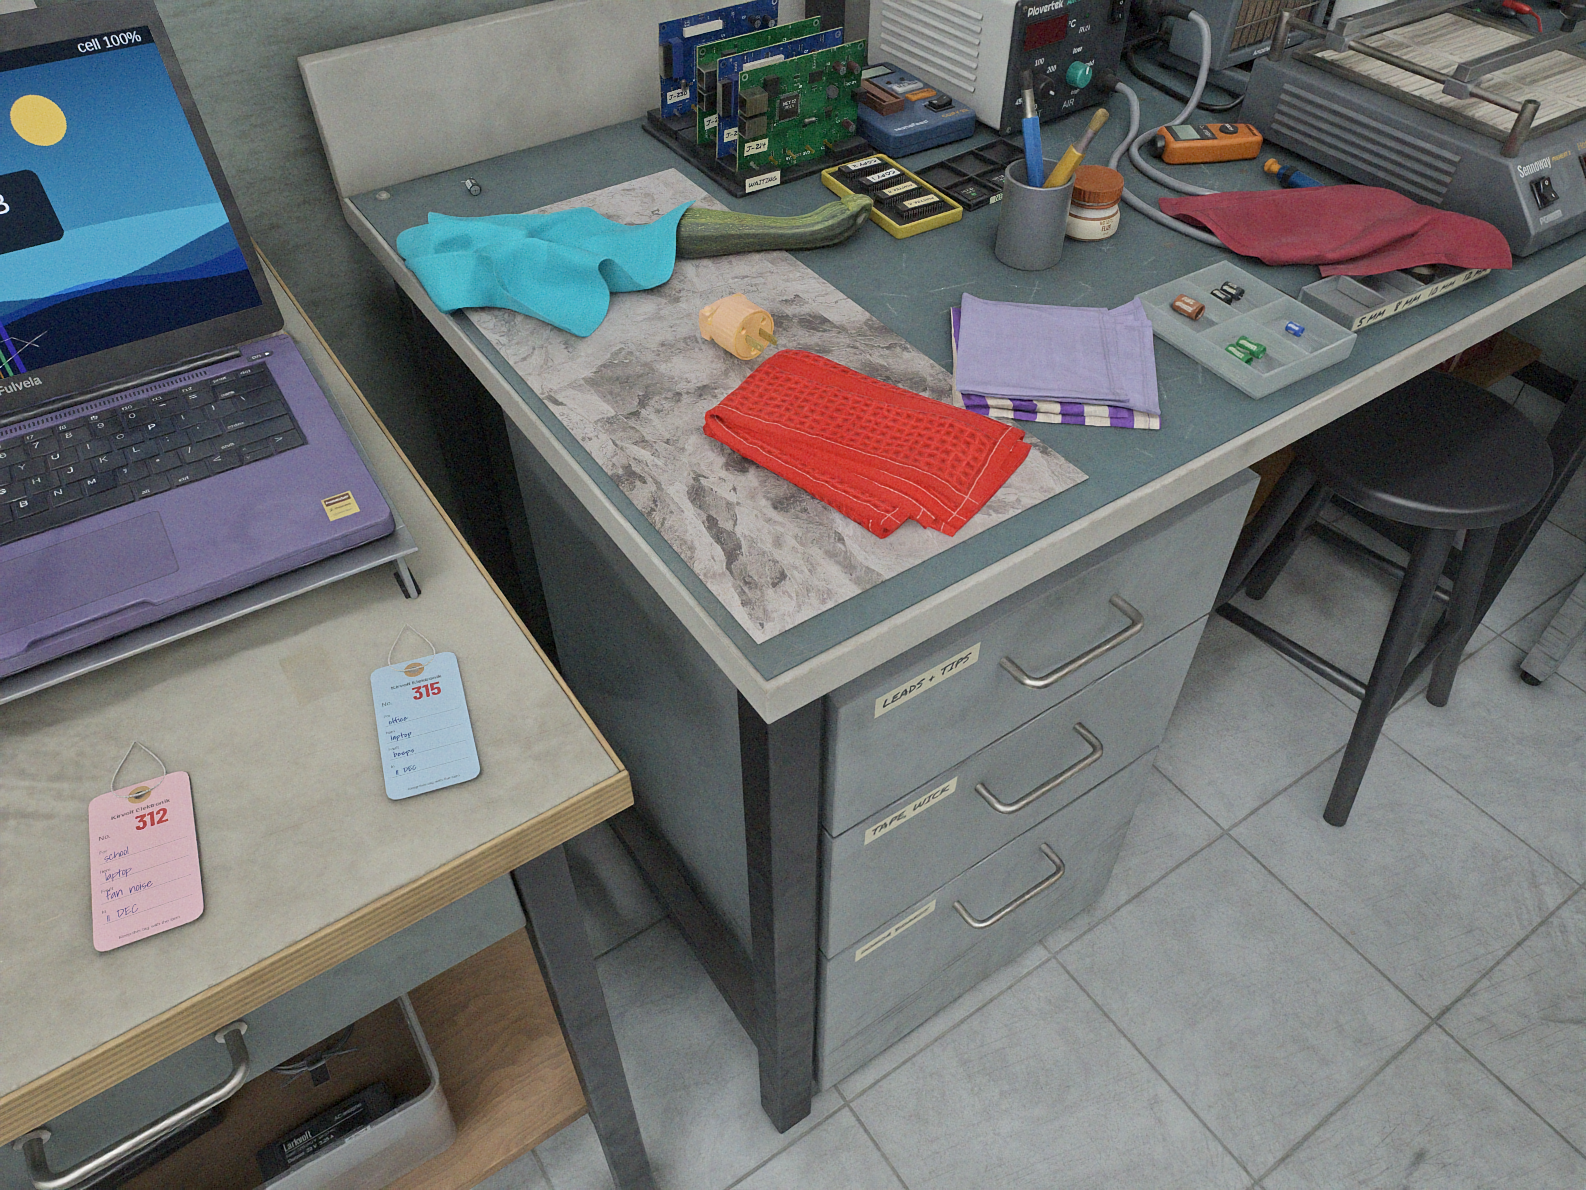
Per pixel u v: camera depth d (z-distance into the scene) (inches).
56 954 20.94
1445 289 35.05
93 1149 23.31
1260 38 46.03
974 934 45.38
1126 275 36.09
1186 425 30.66
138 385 29.35
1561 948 52.92
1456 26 42.84
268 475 26.82
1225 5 43.69
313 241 41.51
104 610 23.76
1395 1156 46.58
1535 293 35.82
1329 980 51.87
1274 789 59.15
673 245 35.36
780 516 28.05
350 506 26.03
